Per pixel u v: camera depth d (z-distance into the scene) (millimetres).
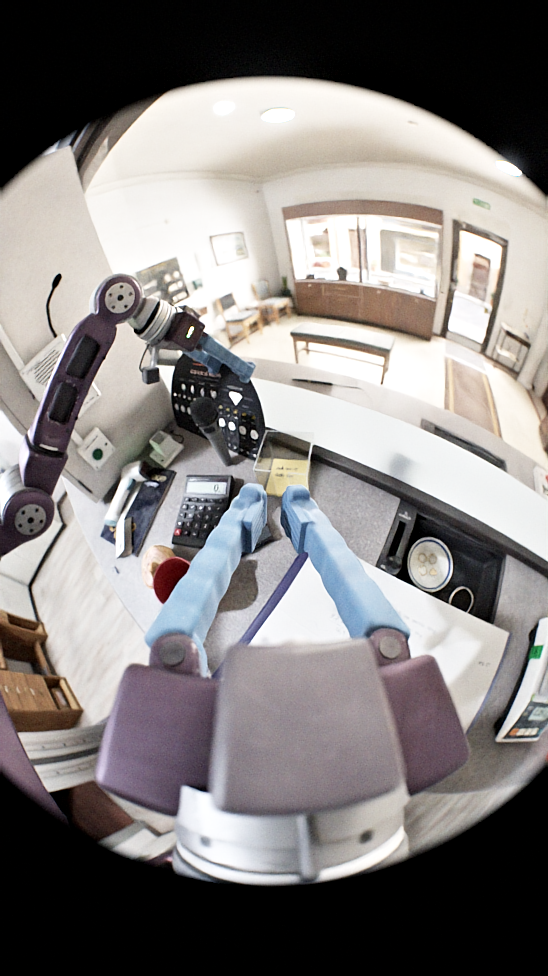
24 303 156
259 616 331
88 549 1649
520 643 163
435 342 2686
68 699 748
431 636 250
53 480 213
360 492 432
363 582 91
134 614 362
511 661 153
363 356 2548
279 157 909
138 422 558
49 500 214
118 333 392
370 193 1317
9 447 1278
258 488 154
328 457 462
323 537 121
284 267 3398
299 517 136
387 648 58
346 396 601
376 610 76
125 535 463
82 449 415
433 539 377
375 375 2268
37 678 613
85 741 139
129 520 485
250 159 917
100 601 1347
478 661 188
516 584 233
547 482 284
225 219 1985
